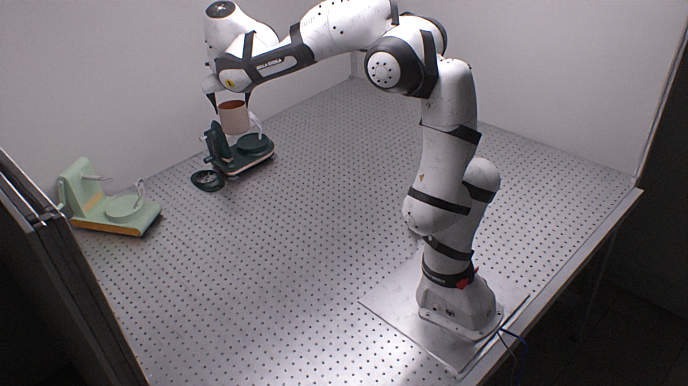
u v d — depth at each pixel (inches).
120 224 63.73
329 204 67.07
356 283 55.93
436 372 46.79
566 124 70.95
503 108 77.02
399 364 47.68
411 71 37.13
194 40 71.09
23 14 55.63
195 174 74.14
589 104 67.29
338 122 83.77
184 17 68.73
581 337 86.98
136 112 69.29
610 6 59.97
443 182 41.57
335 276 56.94
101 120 66.33
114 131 68.16
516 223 61.88
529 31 68.45
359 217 64.62
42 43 58.03
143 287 57.59
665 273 87.05
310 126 83.33
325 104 88.97
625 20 59.53
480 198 44.15
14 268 37.46
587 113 68.06
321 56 42.53
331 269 57.82
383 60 37.04
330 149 77.51
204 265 59.63
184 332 52.18
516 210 63.76
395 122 82.60
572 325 84.83
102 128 66.85
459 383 45.92
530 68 70.85
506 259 57.31
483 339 48.85
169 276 58.58
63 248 14.36
